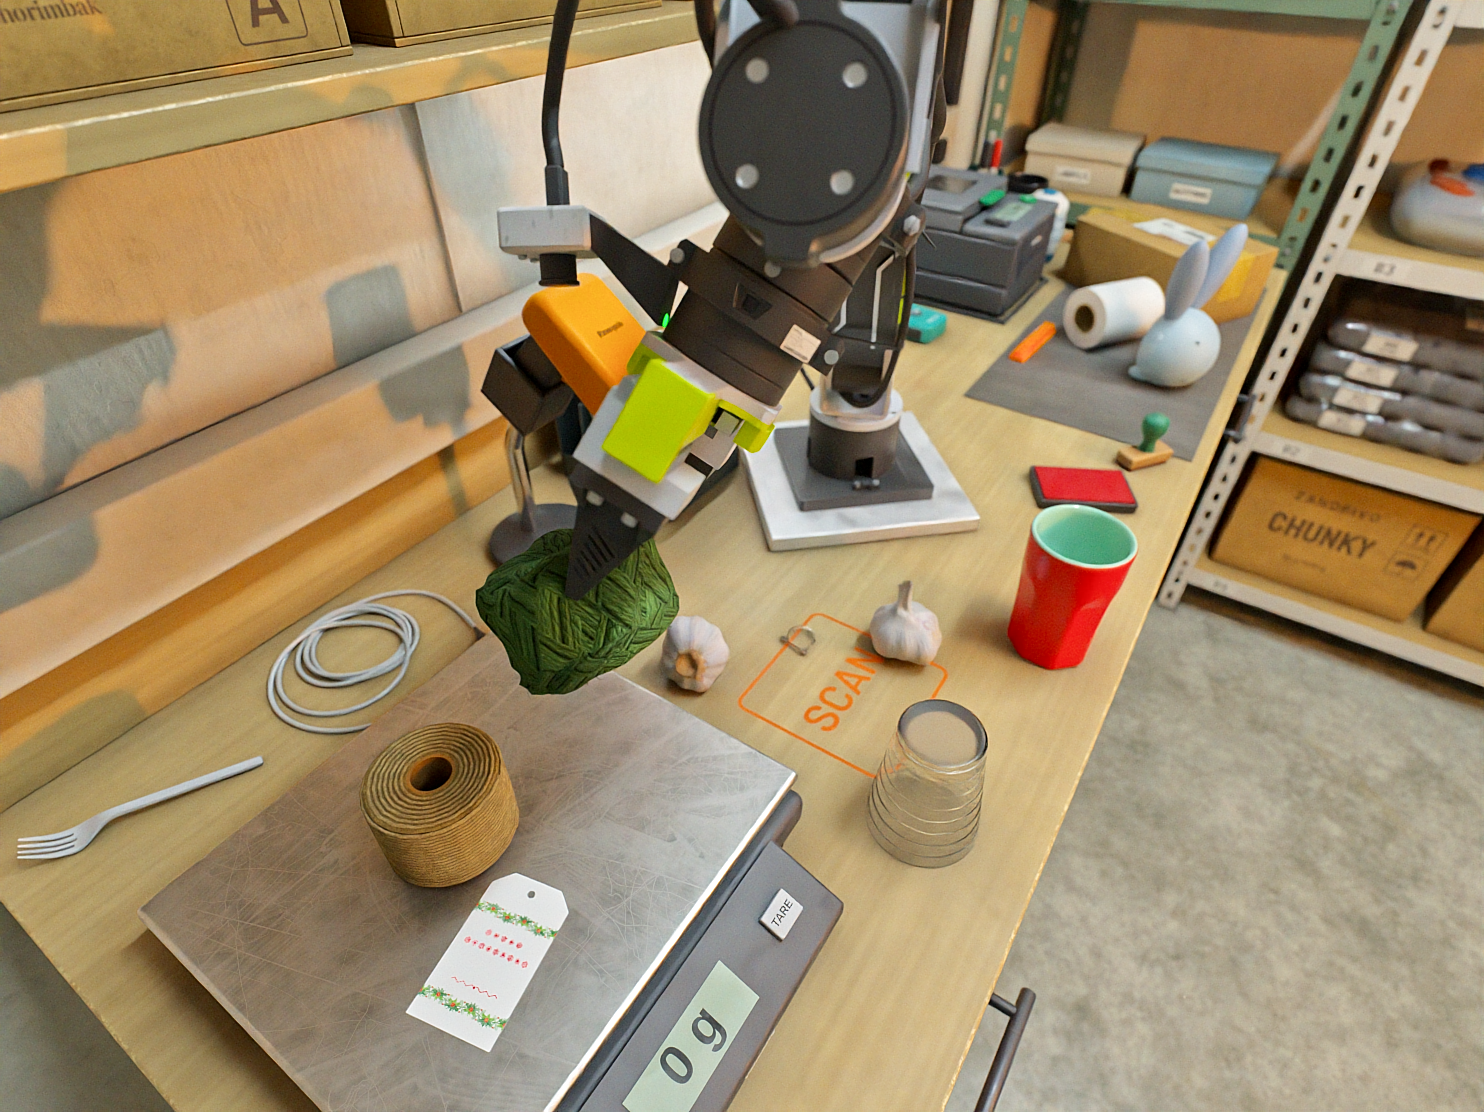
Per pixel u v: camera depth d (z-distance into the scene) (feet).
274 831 1.679
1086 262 4.199
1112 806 5.276
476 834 1.528
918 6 0.842
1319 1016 4.309
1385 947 4.588
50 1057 2.291
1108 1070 4.110
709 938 1.532
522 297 2.631
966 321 3.983
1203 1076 4.092
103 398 1.816
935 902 1.731
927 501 2.741
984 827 1.868
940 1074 1.483
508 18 1.556
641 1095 1.352
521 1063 1.354
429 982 1.450
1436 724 5.797
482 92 2.328
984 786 1.952
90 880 1.761
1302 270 6.179
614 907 1.558
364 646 2.296
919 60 0.852
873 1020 1.552
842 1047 1.516
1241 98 5.831
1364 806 5.284
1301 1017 4.305
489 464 2.783
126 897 1.732
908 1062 1.498
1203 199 5.223
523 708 1.929
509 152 2.478
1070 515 2.170
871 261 2.007
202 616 2.119
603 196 2.875
